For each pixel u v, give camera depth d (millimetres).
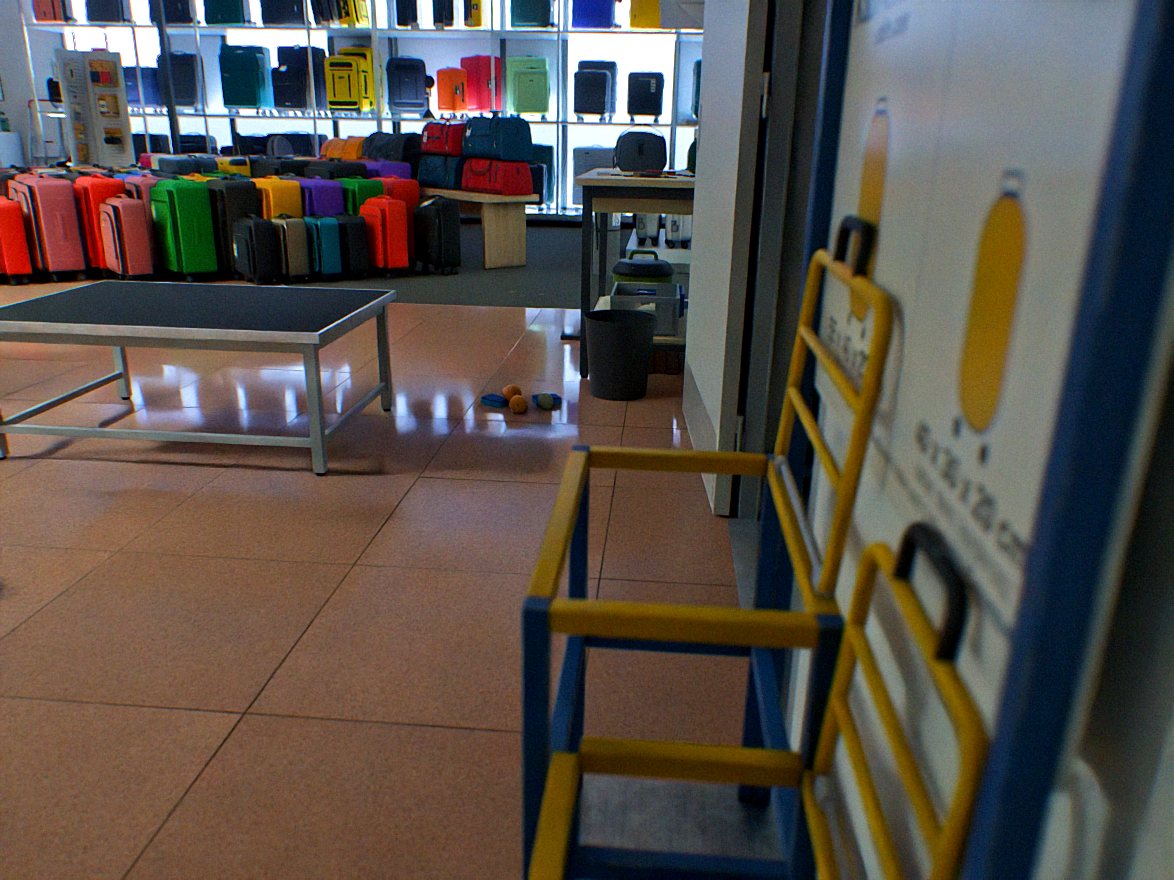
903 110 780
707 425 2668
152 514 2456
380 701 1671
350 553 2254
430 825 1375
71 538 2303
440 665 1788
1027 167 506
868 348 870
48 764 1488
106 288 3218
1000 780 443
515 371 4018
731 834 1320
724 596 2081
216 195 6057
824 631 794
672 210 3776
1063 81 465
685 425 3313
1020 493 495
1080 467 386
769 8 2287
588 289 3803
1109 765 462
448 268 7026
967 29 620
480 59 9902
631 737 1586
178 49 10668
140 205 5823
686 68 10278
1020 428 499
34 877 1264
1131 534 451
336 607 1997
